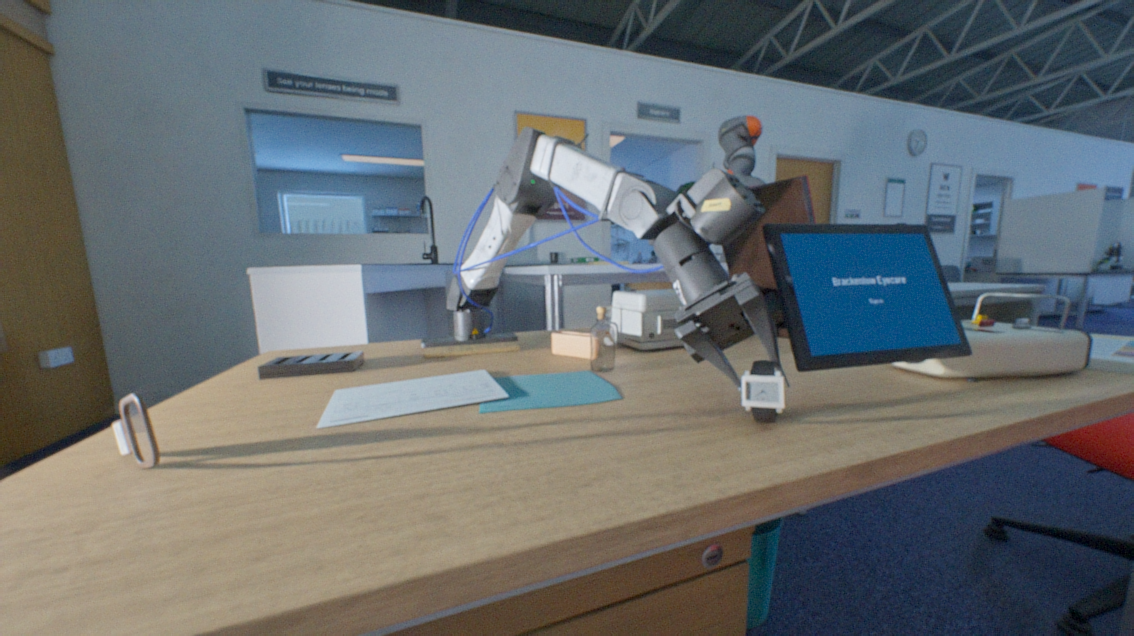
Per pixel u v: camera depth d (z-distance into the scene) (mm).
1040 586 1076
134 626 184
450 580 216
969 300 2455
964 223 5335
